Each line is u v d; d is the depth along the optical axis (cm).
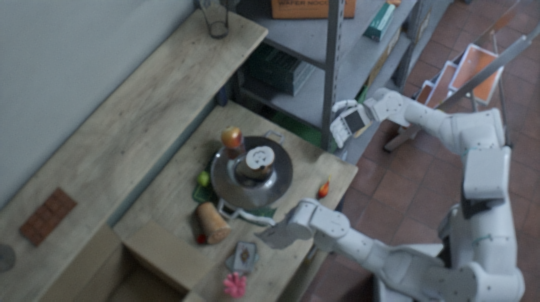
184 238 168.5
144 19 146.8
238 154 184.8
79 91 132.5
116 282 151.8
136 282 156.2
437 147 296.0
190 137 196.1
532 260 247.8
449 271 129.2
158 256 145.6
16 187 121.3
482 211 120.1
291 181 178.0
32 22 109.8
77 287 132.9
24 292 103.2
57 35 118.3
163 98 143.8
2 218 115.6
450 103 238.6
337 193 182.0
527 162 288.6
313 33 177.9
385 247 140.8
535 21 366.8
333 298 236.4
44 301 122.1
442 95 265.3
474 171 117.9
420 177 282.7
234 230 171.4
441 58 341.8
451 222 154.0
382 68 264.4
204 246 166.9
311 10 178.6
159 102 142.8
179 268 143.8
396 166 287.4
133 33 144.6
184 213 174.8
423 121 181.2
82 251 132.5
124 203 172.3
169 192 180.0
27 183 123.1
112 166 128.5
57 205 118.9
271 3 187.3
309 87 209.0
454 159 290.5
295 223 141.7
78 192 122.8
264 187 176.1
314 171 187.9
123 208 172.8
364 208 270.0
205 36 160.0
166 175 184.6
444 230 163.2
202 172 180.4
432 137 300.6
